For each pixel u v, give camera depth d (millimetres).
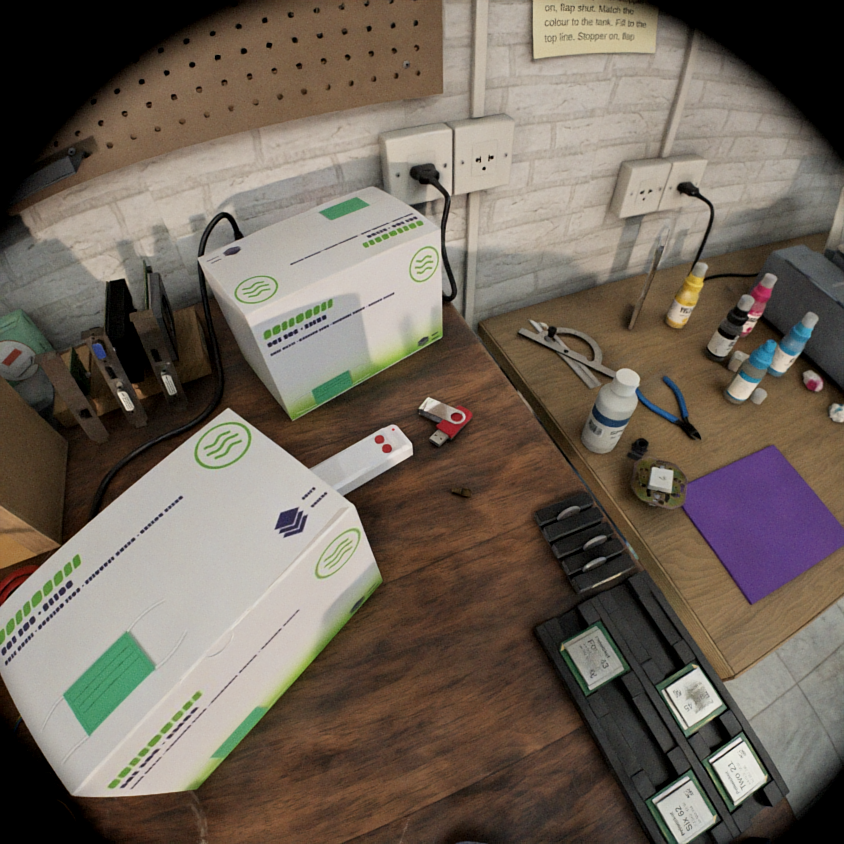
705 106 604
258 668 245
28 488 336
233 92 377
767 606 495
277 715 290
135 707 178
